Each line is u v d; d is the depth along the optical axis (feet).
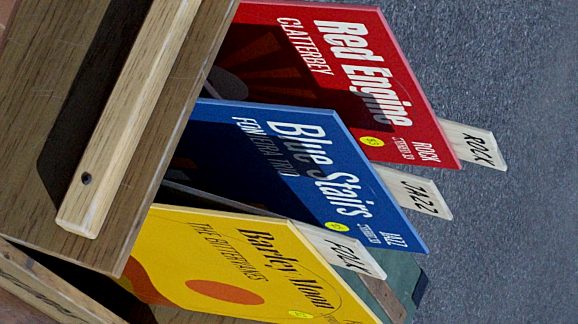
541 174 15.615
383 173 3.532
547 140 15.460
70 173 3.257
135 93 3.196
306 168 3.592
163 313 4.318
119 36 3.355
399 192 3.641
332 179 3.630
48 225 3.224
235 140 3.507
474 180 13.307
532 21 13.700
